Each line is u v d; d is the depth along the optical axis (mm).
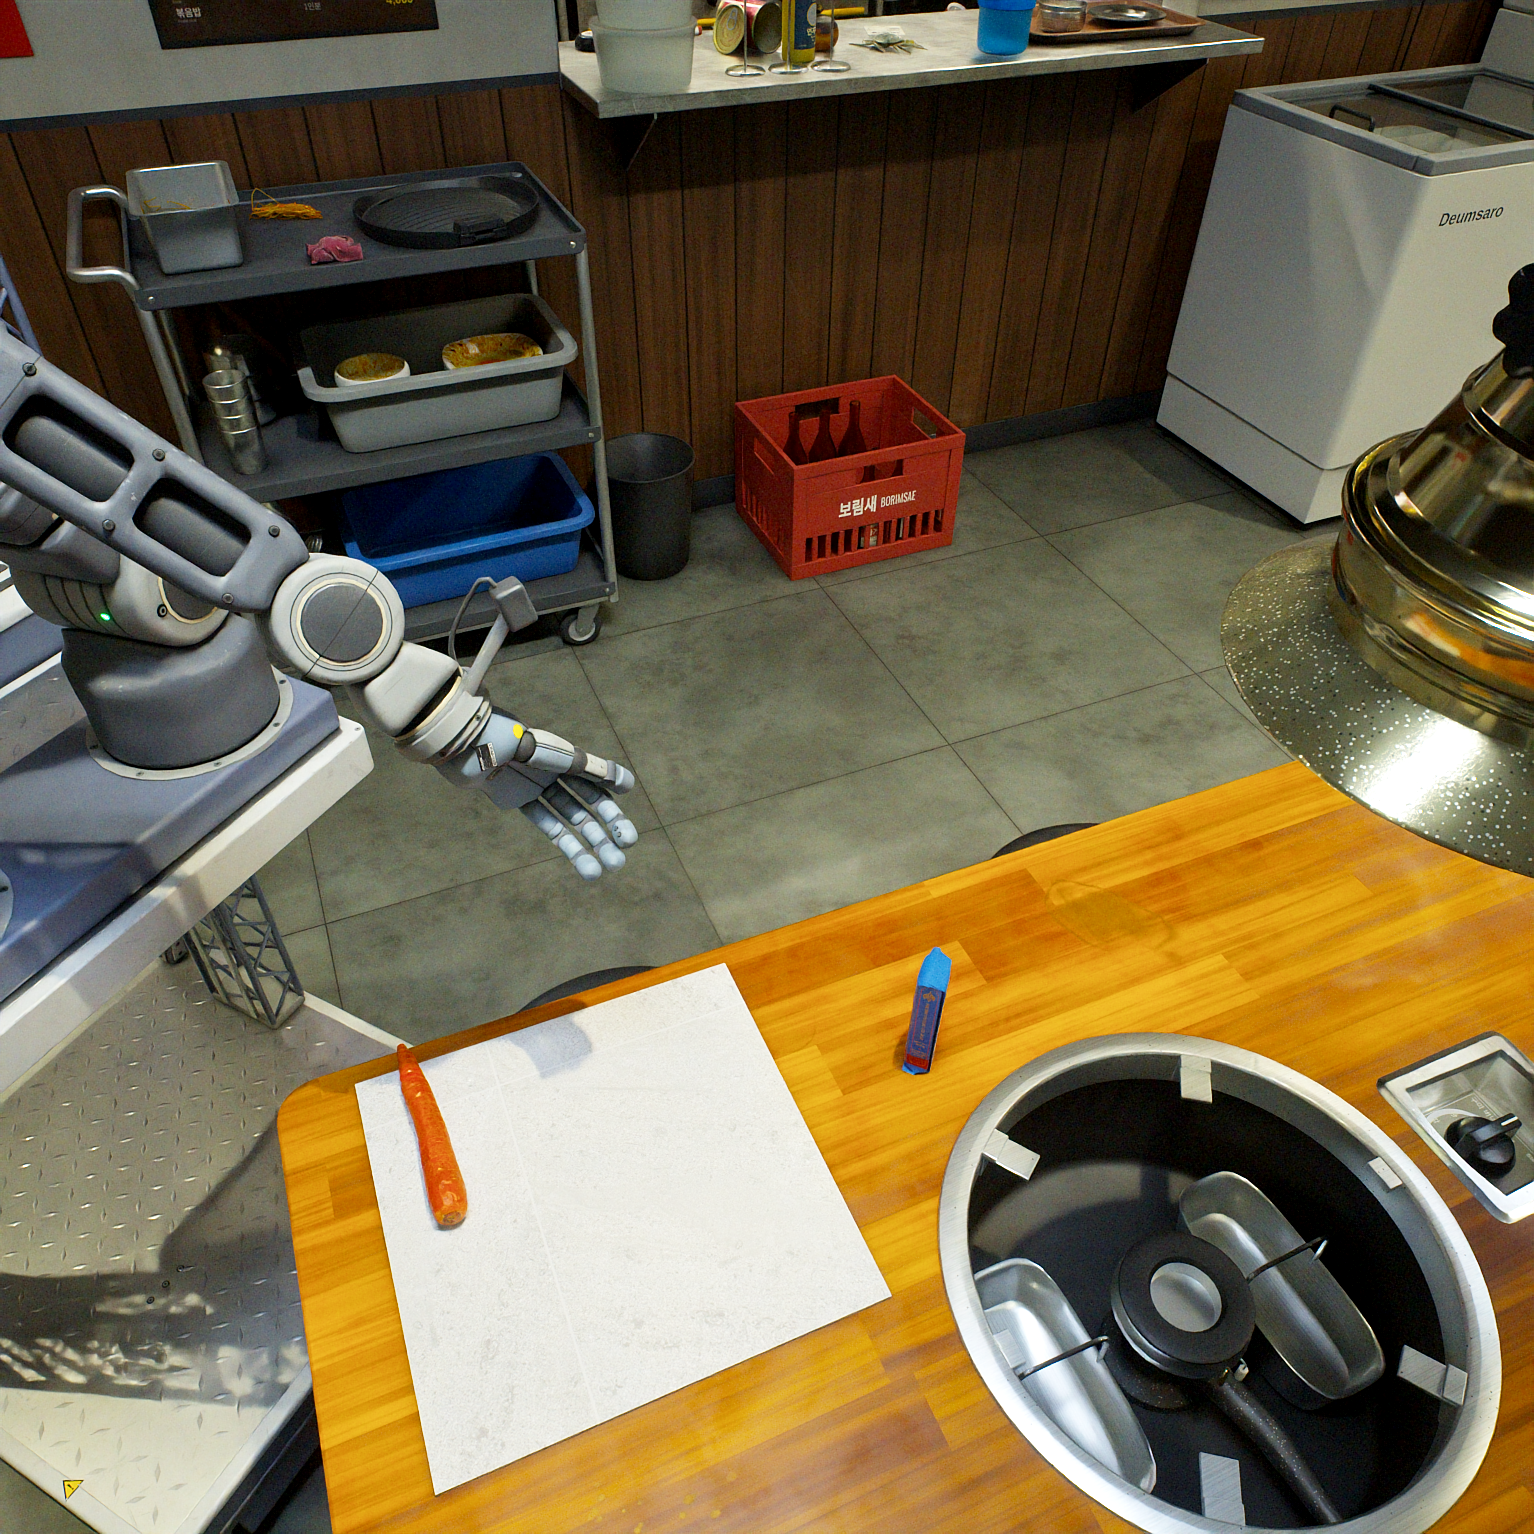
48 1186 1460
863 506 2741
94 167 2094
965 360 3074
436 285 2444
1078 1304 999
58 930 845
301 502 2616
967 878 1125
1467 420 435
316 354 2313
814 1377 792
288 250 2010
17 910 834
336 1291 831
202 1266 1389
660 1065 965
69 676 905
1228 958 1057
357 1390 783
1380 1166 905
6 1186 1460
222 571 632
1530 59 2953
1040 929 1079
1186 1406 936
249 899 2049
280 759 989
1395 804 441
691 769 2305
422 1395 778
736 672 2533
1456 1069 972
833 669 2543
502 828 2181
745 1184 889
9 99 1991
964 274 2915
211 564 628
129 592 834
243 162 2178
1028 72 2409
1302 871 1135
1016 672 2541
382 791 2251
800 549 2742
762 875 2101
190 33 2028
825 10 4719
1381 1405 934
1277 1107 973
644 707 2443
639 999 1014
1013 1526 728
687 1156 906
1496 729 435
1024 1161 910
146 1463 1235
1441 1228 869
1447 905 1105
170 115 2091
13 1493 1375
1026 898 1107
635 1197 881
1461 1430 768
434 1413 770
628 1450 758
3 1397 1281
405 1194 881
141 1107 1542
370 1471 748
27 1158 1488
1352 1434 926
